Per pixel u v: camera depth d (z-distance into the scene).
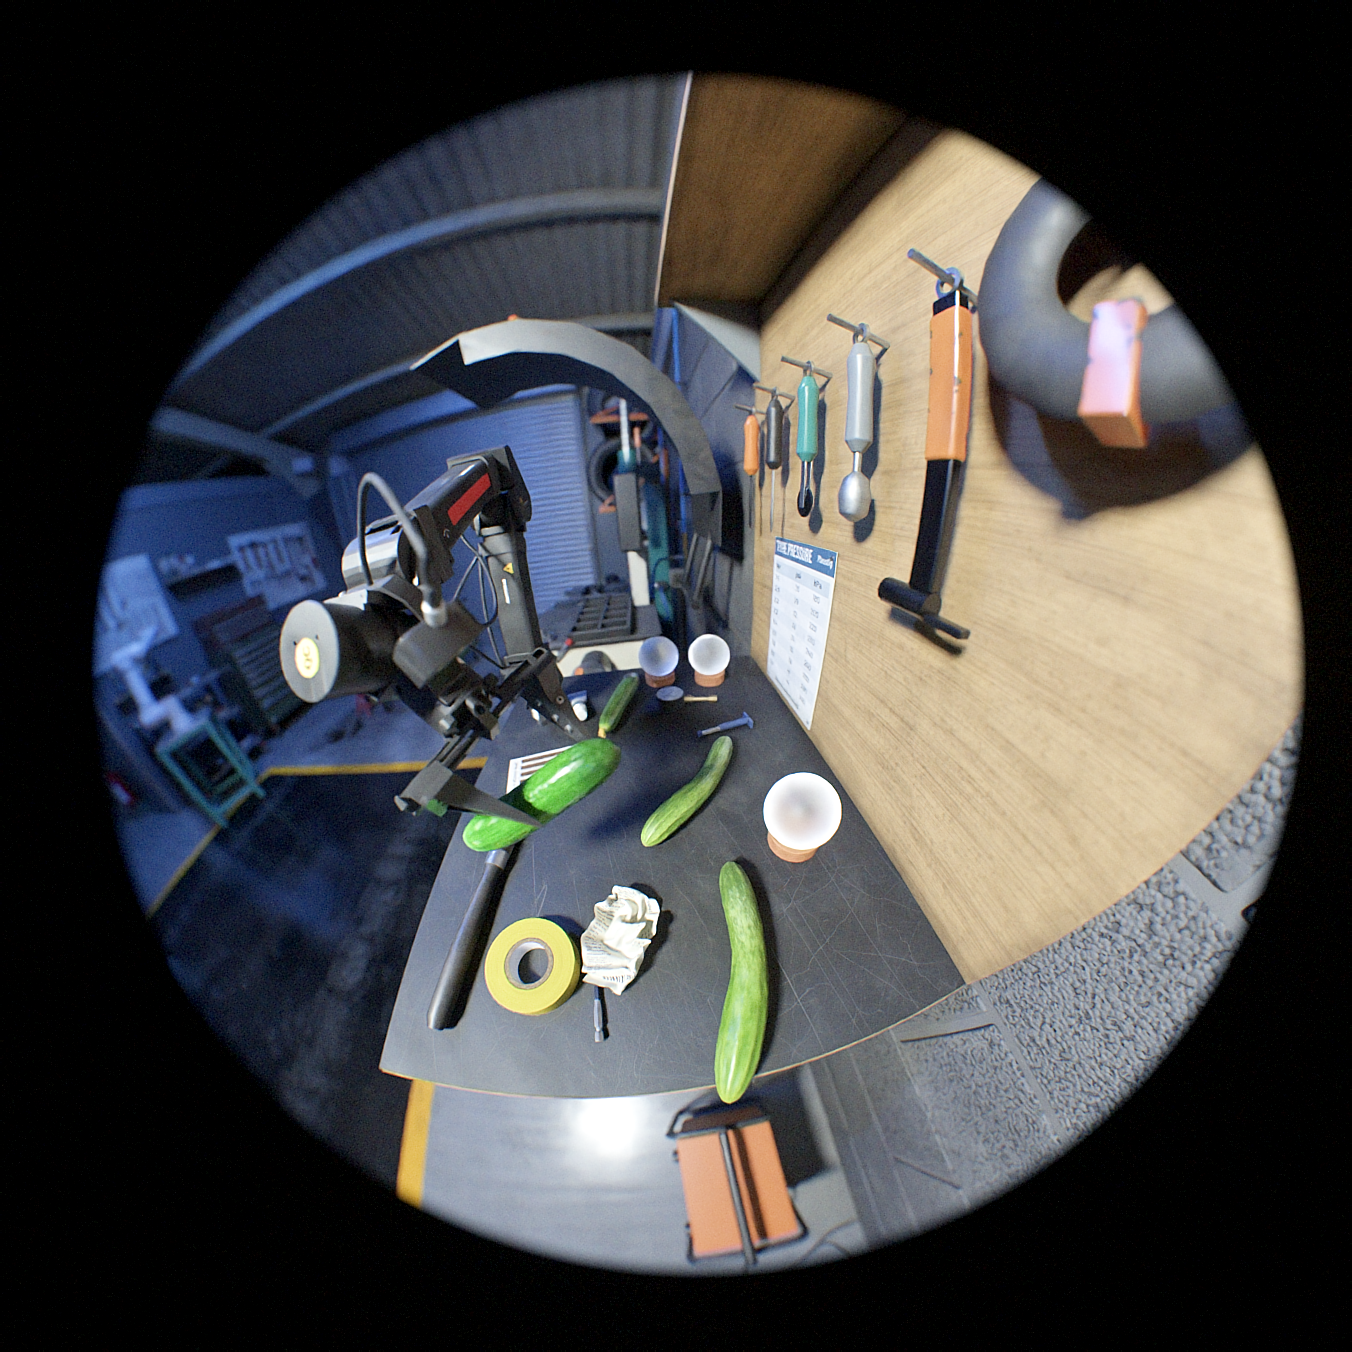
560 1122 0.388
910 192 0.081
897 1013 0.163
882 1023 0.159
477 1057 0.134
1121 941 0.075
